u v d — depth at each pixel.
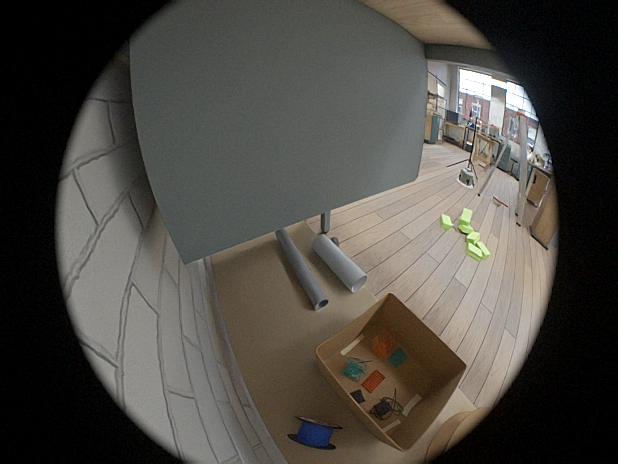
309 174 0.277
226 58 0.134
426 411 0.162
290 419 0.232
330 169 0.291
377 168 0.347
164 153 0.154
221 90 0.155
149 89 0.103
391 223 1.102
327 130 0.252
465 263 0.770
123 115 0.146
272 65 0.165
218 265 0.581
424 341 0.276
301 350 0.368
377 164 0.341
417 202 1.311
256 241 0.676
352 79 0.222
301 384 0.300
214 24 0.098
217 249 0.256
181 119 0.147
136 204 0.205
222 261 0.596
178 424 0.081
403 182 0.422
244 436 0.181
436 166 2.170
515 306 0.436
